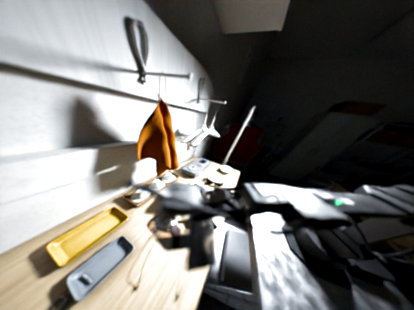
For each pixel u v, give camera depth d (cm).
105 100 25.4
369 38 109.4
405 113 142.2
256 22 39.6
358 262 31.8
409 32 96.9
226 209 13.1
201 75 43.9
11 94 15.9
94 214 34.6
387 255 23.8
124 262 25.7
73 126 23.1
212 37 44.0
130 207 39.2
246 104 202.1
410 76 127.8
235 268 62.1
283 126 209.6
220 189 17.4
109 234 30.4
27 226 25.0
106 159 28.9
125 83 23.6
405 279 90.1
